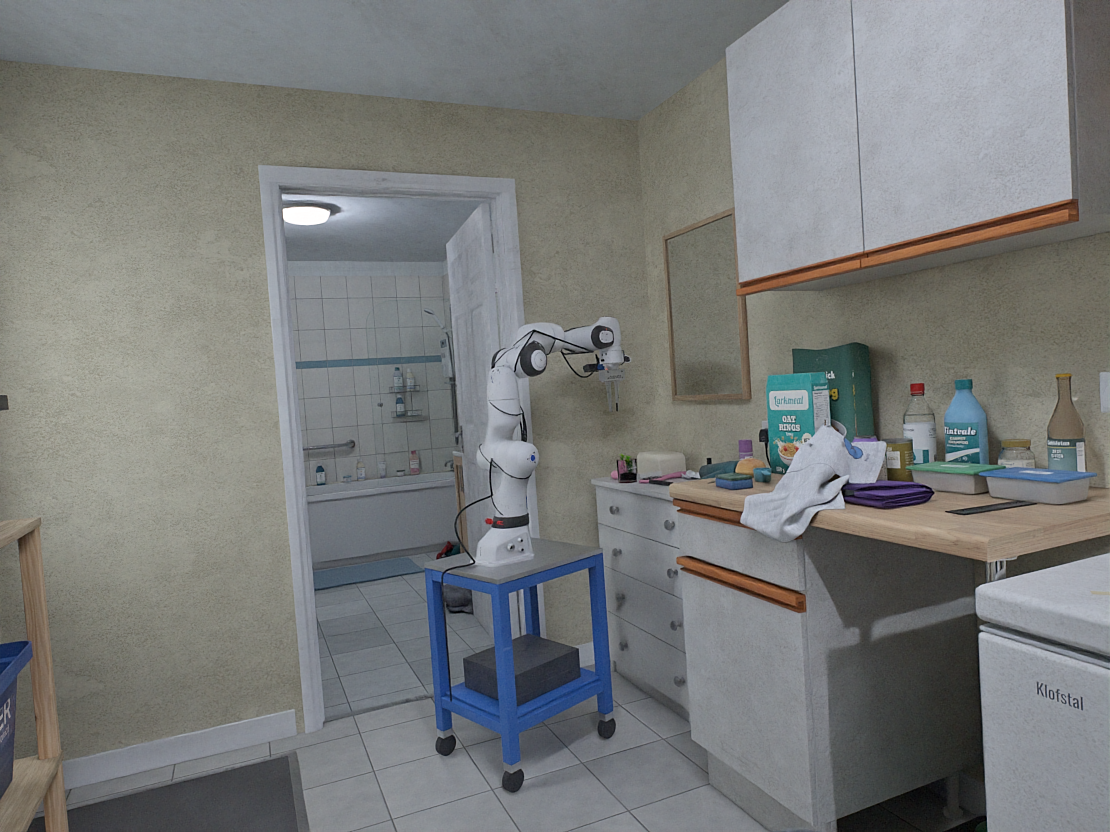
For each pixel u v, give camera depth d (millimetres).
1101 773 1013
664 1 2242
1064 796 1063
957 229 1522
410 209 4514
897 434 2092
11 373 2341
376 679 3168
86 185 2418
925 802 2012
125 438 2469
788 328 2468
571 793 2176
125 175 2462
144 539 2494
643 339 3269
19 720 2357
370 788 2282
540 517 3078
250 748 2605
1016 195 1405
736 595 1892
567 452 3125
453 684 3055
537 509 3055
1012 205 1414
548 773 2298
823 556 1696
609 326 2764
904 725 1805
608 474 3205
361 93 2761
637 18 2335
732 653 1928
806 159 1900
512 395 2398
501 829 2021
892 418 2104
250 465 2625
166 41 2277
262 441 2641
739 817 2002
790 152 1951
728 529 1901
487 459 2437
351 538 5397
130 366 2473
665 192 3087
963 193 1505
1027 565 1771
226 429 2593
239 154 2602
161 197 2506
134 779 2440
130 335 2472
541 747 2468
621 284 3222
